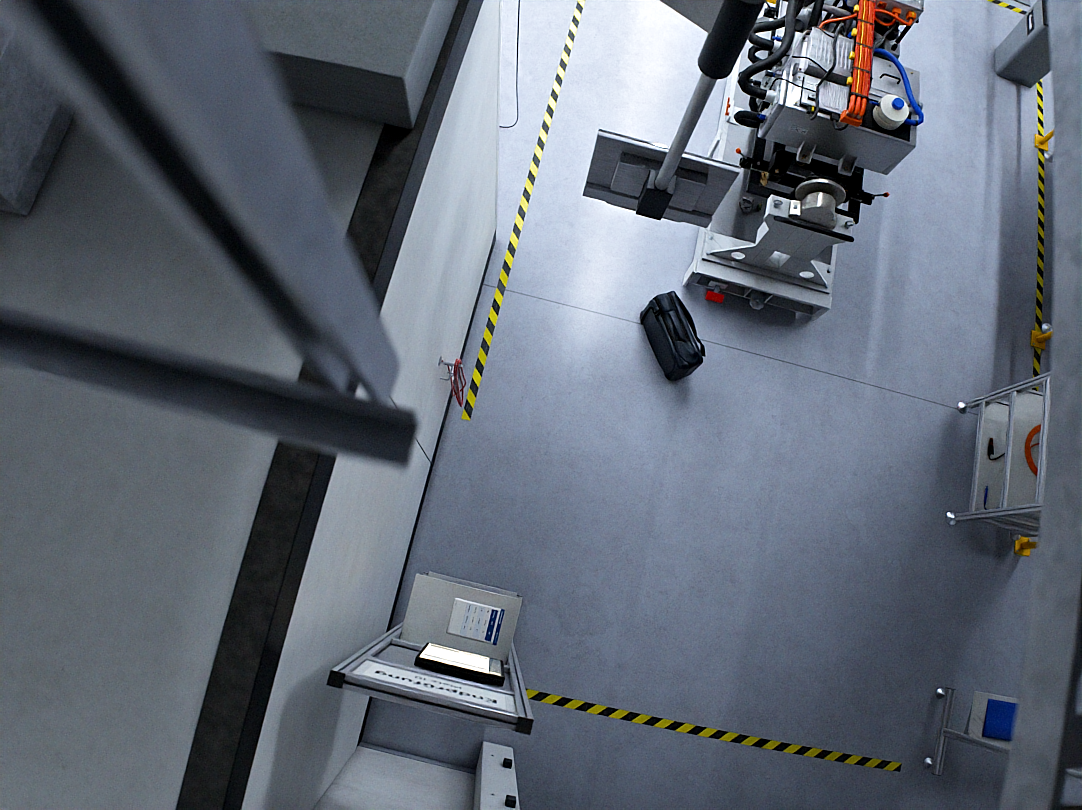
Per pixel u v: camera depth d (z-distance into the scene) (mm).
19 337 538
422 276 2215
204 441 1529
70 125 1659
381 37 1537
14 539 1451
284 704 1739
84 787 1360
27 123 1505
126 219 1619
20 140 1499
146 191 1637
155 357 505
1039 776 536
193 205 266
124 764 1378
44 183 1623
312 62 1521
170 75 167
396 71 1521
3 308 503
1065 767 521
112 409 1527
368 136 1707
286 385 508
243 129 214
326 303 344
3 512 1461
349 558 2152
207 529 1492
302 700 1936
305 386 509
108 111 190
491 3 2134
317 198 295
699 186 2499
